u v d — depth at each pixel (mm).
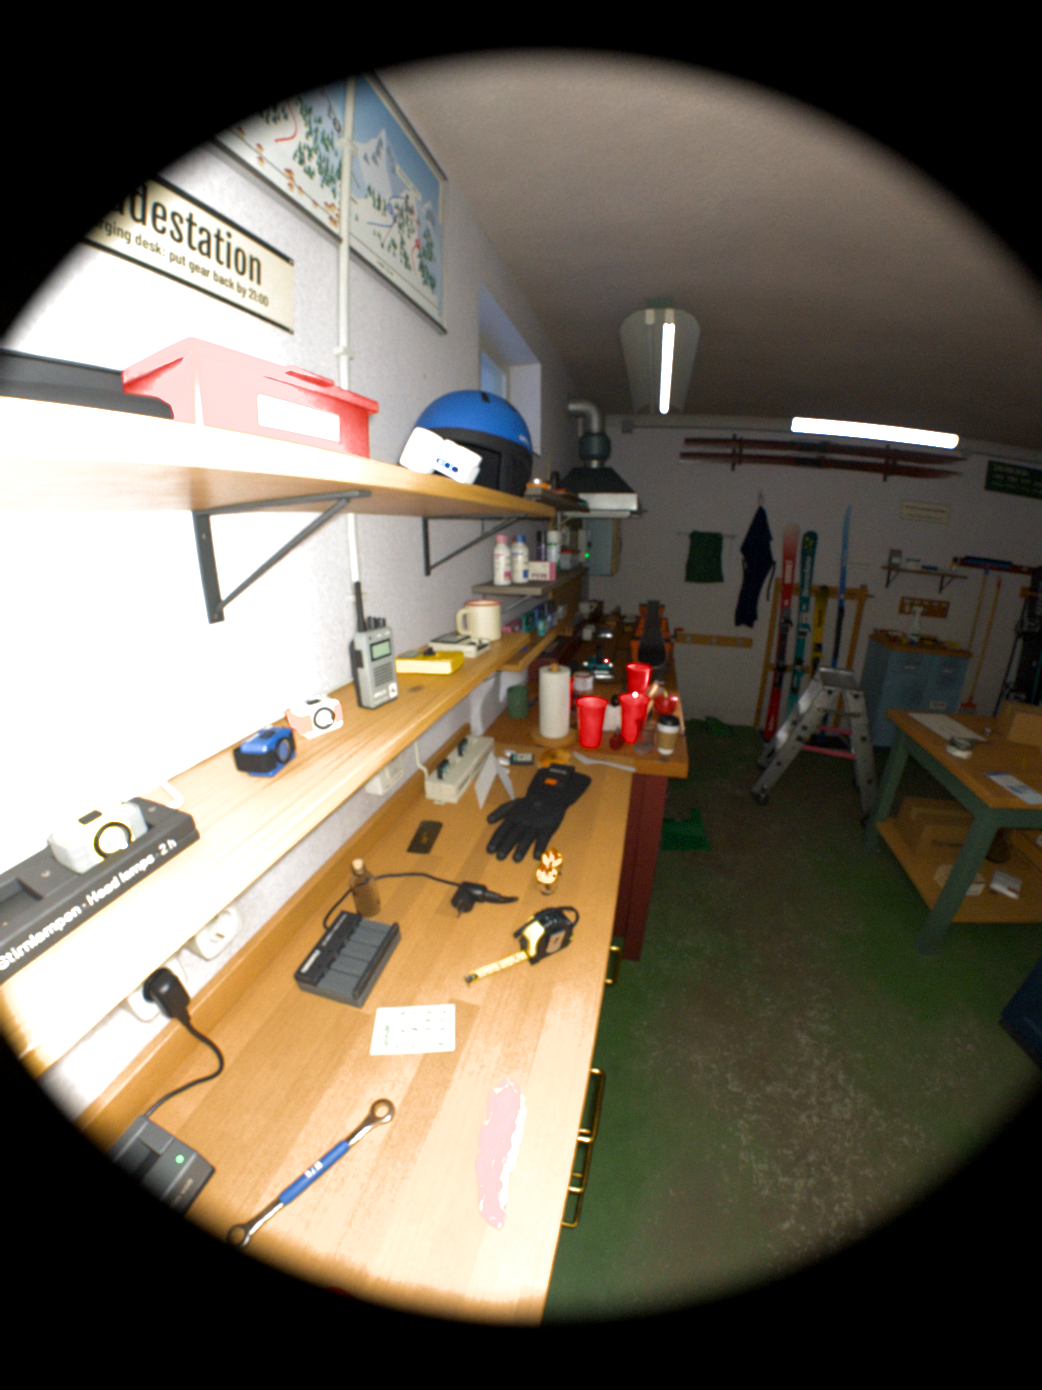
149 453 167
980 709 3027
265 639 549
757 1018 1259
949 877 1328
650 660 1736
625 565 3378
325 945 544
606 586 3463
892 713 1813
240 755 416
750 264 1090
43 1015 166
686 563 3189
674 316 1366
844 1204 723
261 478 257
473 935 620
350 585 715
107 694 351
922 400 1955
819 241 924
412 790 942
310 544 611
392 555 828
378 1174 320
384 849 800
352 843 739
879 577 2951
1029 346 1155
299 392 316
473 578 1229
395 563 841
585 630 2503
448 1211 295
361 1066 424
